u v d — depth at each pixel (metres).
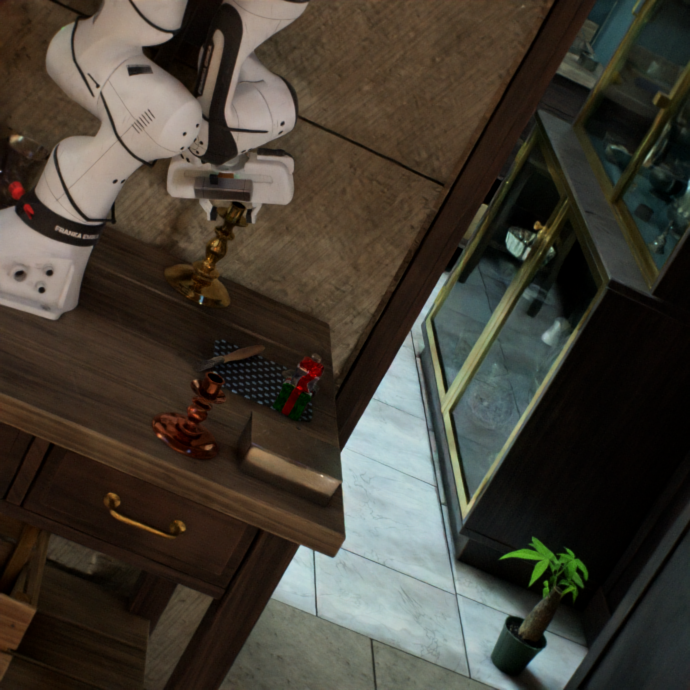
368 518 4.425
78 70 2.457
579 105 5.962
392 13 2.829
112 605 3.154
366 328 3.070
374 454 4.749
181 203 2.955
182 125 2.437
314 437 2.641
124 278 2.796
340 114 2.901
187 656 2.583
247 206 2.961
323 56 2.857
